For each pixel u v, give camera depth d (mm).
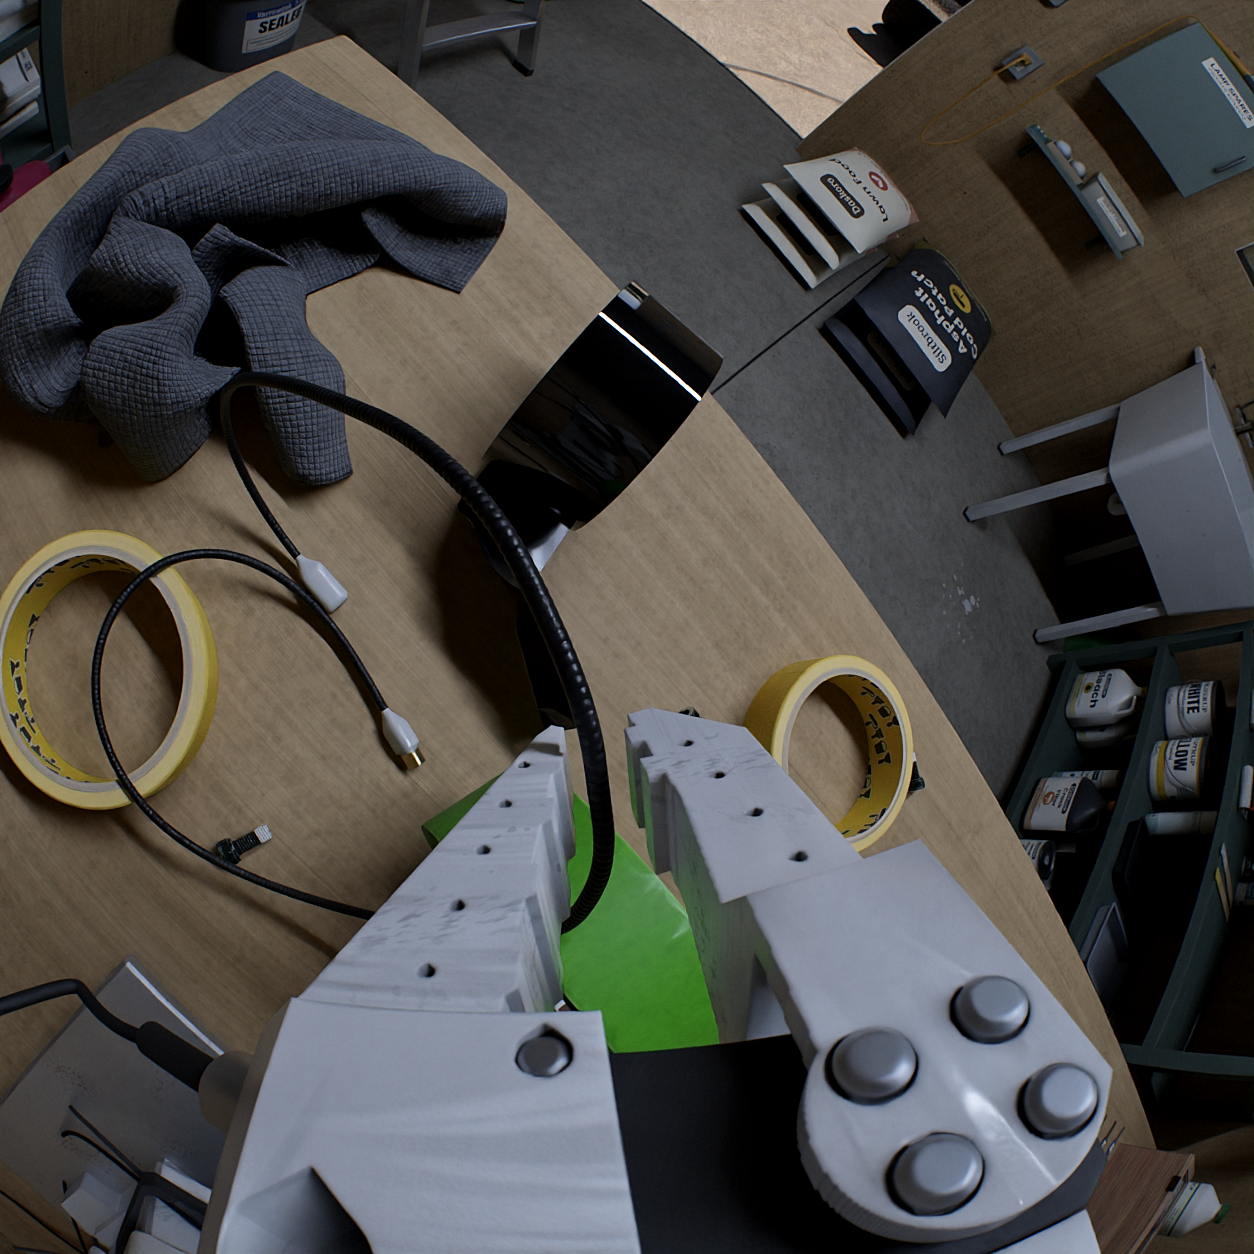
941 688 1687
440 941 61
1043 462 2080
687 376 211
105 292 164
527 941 66
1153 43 680
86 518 194
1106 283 1459
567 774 106
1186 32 563
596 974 143
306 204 211
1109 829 1291
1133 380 1604
